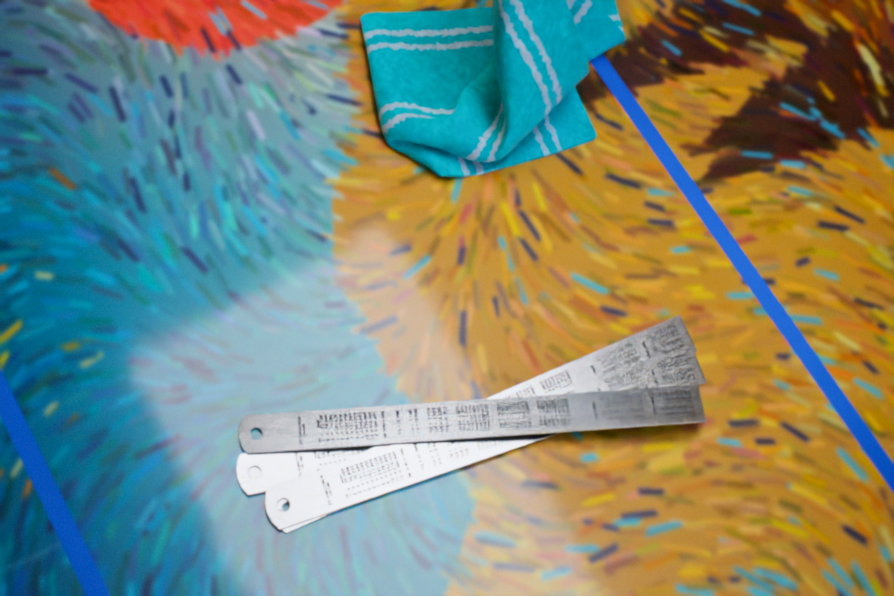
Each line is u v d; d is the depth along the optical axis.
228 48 1.328
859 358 1.265
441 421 1.194
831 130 1.359
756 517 1.195
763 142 1.346
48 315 1.204
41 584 1.113
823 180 1.335
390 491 1.170
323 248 1.255
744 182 1.326
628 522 1.182
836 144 1.353
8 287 1.210
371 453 1.178
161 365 1.196
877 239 1.316
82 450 1.160
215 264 1.238
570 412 1.206
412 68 1.330
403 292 1.245
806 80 1.379
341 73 1.329
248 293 1.230
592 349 1.242
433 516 1.167
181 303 1.220
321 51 1.337
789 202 1.322
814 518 1.200
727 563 1.176
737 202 1.316
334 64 1.332
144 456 1.163
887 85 1.387
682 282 1.277
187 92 1.304
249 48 1.330
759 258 1.295
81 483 1.149
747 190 1.323
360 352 1.219
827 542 1.193
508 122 1.274
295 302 1.231
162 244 1.241
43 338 1.195
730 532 1.187
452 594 1.143
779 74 1.379
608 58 1.366
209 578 1.128
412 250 1.263
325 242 1.257
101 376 1.187
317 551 1.146
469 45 1.353
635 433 1.214
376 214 1.273
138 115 1.289
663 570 1.169
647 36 1.381
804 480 1.213
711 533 1.185
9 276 1.214
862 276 1.298
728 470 1.209
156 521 1.142
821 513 1.202
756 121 1.354
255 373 1.201
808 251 1.303
